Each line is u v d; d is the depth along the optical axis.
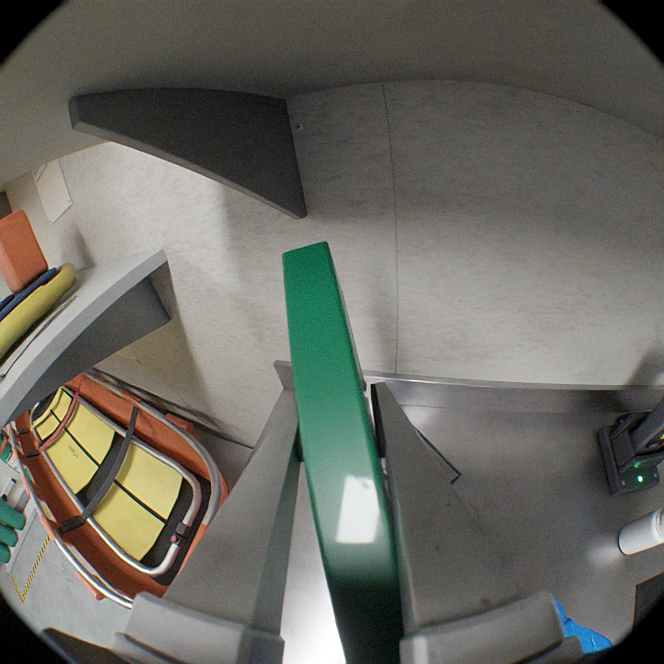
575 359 0.254
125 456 0.689
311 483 0.059
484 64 0.085
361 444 0.061
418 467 0.058
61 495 0.536
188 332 0.452
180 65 0.059
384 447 0.072
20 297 0.215
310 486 0.059
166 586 0.380
